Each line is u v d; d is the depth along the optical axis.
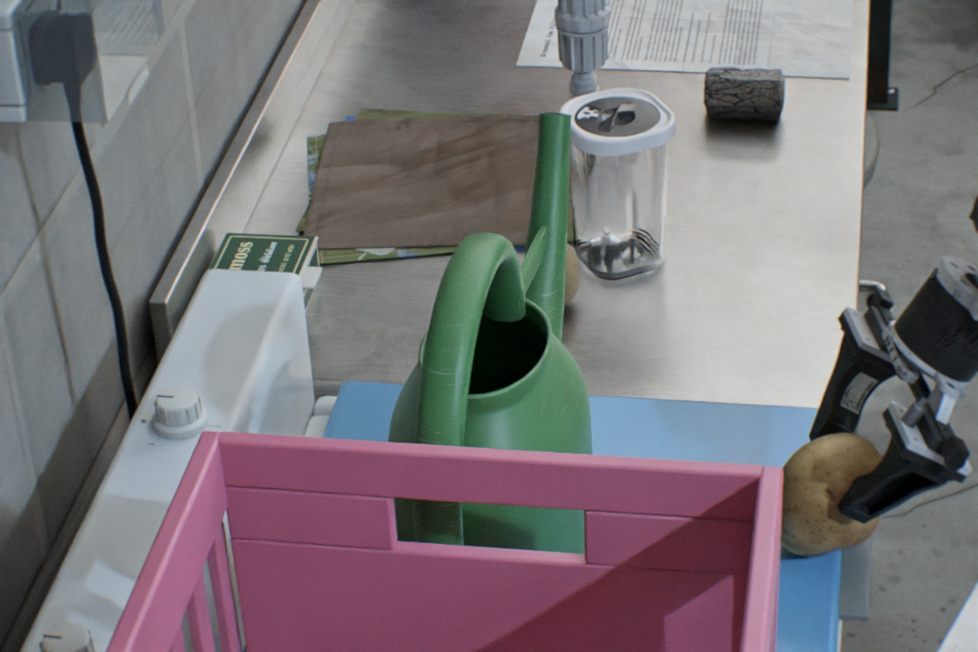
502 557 1.158
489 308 1.316
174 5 1.640
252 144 1.787
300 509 1.161
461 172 1.827
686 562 1.137
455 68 1.995
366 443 1.137
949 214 3.279
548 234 1.417
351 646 1.209
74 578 1.238
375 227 1.761
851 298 1.654
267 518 1.168
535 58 2.001
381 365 1.611
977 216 1.255
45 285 1.407
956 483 2.745
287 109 1.890
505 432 1.248
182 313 1.623
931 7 3.861
